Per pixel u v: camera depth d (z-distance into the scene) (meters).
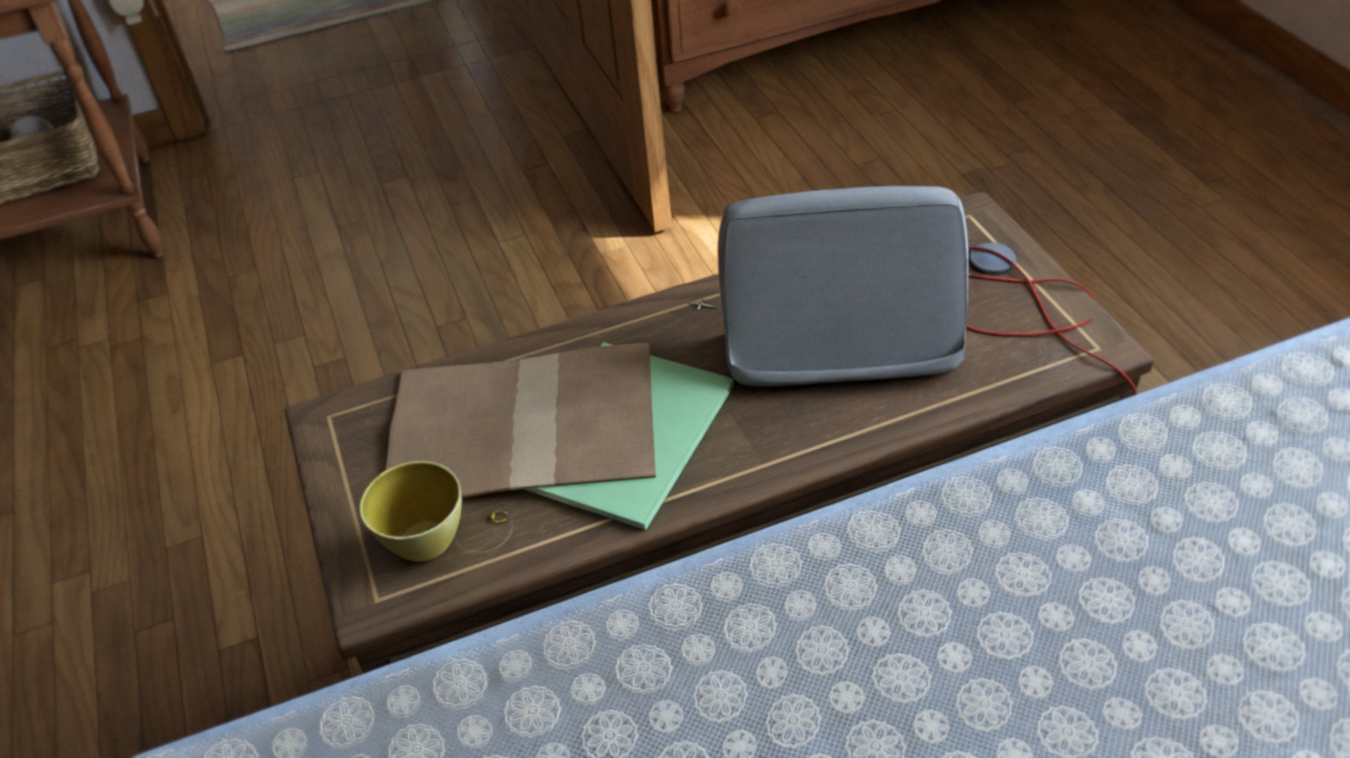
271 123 2.800
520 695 0.955
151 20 2.580
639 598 1.015
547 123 2.719
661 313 1.511
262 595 1.848
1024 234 1.571
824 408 1.377
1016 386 1.381
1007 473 1.074
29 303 2.392
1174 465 1.068
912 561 1.021
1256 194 2.364
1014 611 0.975
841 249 1.345
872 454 1.324
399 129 2.744
